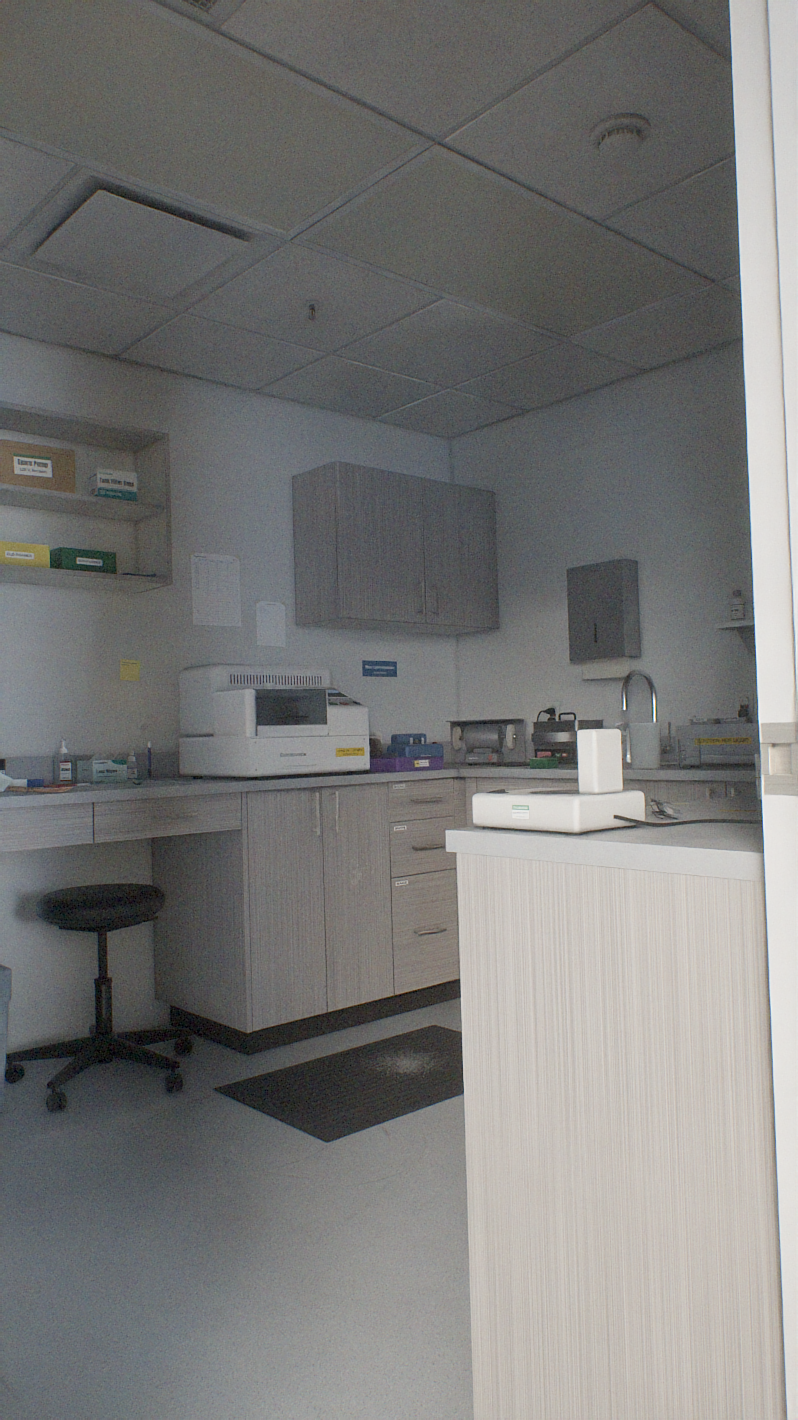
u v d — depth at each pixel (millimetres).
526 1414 1311
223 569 3966
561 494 4322
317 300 3264
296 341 3596
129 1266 2006
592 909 1231
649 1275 1170
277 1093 2945
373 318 3418
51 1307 1868
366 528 4057
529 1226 1307
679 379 3887
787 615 1008
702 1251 1118
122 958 3619
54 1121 2791
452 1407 1558
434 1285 1904
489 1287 1360
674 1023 1144
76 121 2293
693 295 3309
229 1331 1776
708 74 2188
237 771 3347
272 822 3329
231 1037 3395
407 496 4212
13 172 2486
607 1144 1214
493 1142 1354
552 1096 1278
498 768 3771
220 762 3427
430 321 3456
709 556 3790
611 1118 1210
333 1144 2577
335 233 2838
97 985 3148
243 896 3247
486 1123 1364
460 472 4779
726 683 3738
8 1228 2179
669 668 3921
